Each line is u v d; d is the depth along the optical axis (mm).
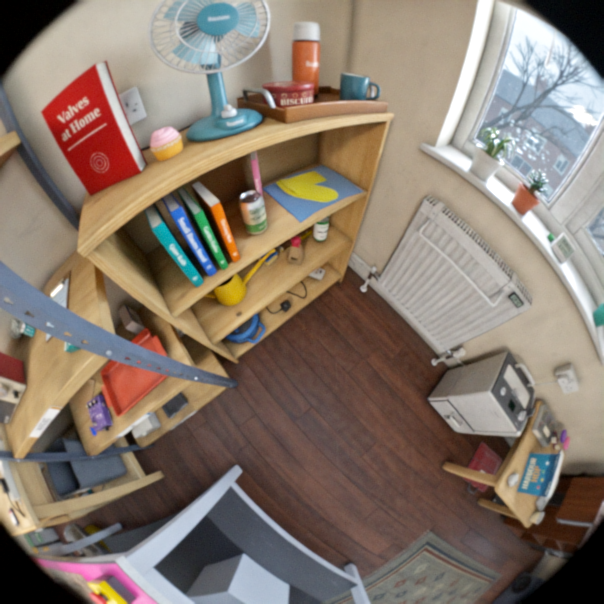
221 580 267
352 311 1238
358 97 371
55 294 292
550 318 406
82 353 244
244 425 956
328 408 1002
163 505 677
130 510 597
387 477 816
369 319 1216
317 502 768
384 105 388
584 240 249
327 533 668
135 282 358
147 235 531
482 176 420
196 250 434
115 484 552
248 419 972
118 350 285
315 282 1222
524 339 547
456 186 527
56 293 293
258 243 579
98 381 552
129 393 547
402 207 781
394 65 354
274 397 1026
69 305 284
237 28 135
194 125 300
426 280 805
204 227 396
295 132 324
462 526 553
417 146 542
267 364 1102
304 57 294
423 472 806
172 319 490
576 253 297
